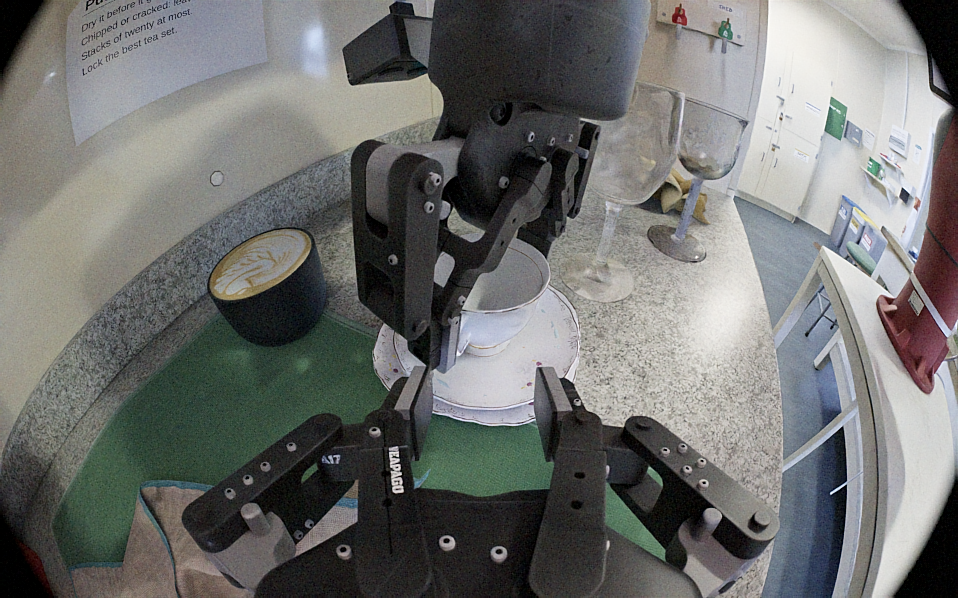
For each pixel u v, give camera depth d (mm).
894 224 1102
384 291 107
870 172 1388
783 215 2488
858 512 313
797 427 875
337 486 84
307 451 73
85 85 74
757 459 130
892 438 80
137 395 161
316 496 79
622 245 300
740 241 316
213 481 128
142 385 169
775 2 1264
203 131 209
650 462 71
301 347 209
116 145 133
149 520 87
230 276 180
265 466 63
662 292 247
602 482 58
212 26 157
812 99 1519
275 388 182
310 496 78
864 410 140
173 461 131
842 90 1289
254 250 203
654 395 177
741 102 333
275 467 65
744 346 197
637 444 77
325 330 221
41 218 78
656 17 321
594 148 160
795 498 646
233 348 206
